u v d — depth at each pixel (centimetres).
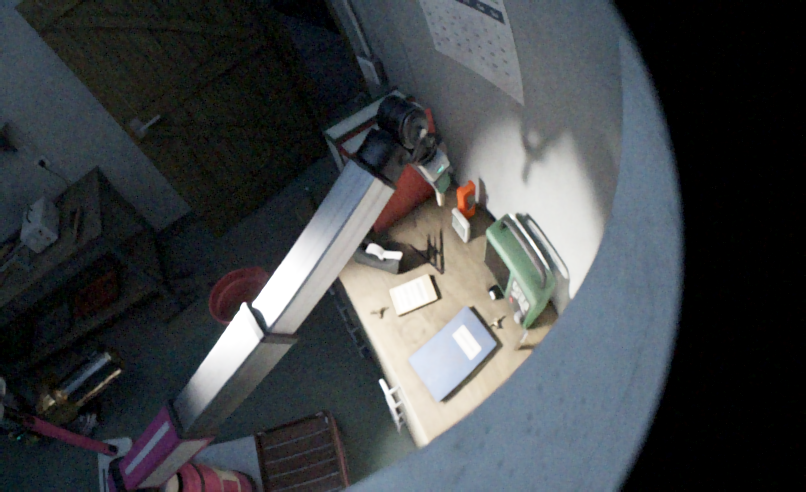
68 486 214.2
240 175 253.0
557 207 47.3
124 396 239.1
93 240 200.0
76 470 220.0
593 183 27.6
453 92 72.2
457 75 65.2
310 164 269.6
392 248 101.7
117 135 238.4
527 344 61.3
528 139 49.5
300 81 228.1
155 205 281.2
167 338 249.6
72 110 218.9
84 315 262.9
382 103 51.7
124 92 194.1
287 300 62.9
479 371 67.9
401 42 80.4
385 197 55.6
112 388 248.0
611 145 14.4
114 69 184.4
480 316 75.2
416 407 73.6
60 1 148.3
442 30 57.1
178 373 229.3
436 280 88.5
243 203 266.9
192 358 230.7
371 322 93.5
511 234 66.5
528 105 42.9
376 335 90.6
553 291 58.8
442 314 82.6
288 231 248.4
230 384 70.3
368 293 98.6
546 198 51.3
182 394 80.9
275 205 267.3
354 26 95.3
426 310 86.0
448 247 91.0
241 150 242.4
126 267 272.6
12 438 225.5
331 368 182.5
